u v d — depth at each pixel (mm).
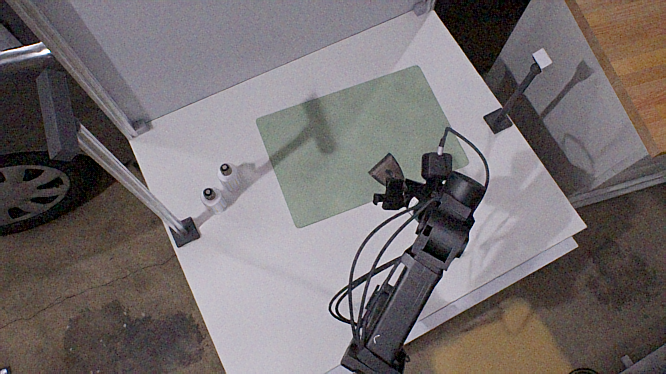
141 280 2016
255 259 1212
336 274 1204
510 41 1792
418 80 1393
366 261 1217
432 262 714
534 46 1656
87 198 2129
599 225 2150
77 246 2057
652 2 1409
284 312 1170
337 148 1315
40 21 864
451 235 710
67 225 2086
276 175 1284
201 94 1339
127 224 2095
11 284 1997
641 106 1291
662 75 1325
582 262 2091
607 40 1360
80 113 1535
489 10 2528
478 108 1372
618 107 1350
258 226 1240
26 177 1775
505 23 2503
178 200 1258
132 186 885
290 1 1182
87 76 1034
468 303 1192
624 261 2098
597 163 1498
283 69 1398
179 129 1326
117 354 1917
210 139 1318
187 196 1262
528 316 2007
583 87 1469
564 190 1708
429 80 1399
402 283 726
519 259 1229
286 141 1318
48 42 911
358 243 1232
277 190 1274
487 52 2440
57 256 2041
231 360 1131
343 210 1256
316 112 1350
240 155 1305
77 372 1892
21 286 1995
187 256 1210
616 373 1943
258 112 1350
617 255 2106
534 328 1992
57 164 1738
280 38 1290
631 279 2072
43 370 1891
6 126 1438
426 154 828
